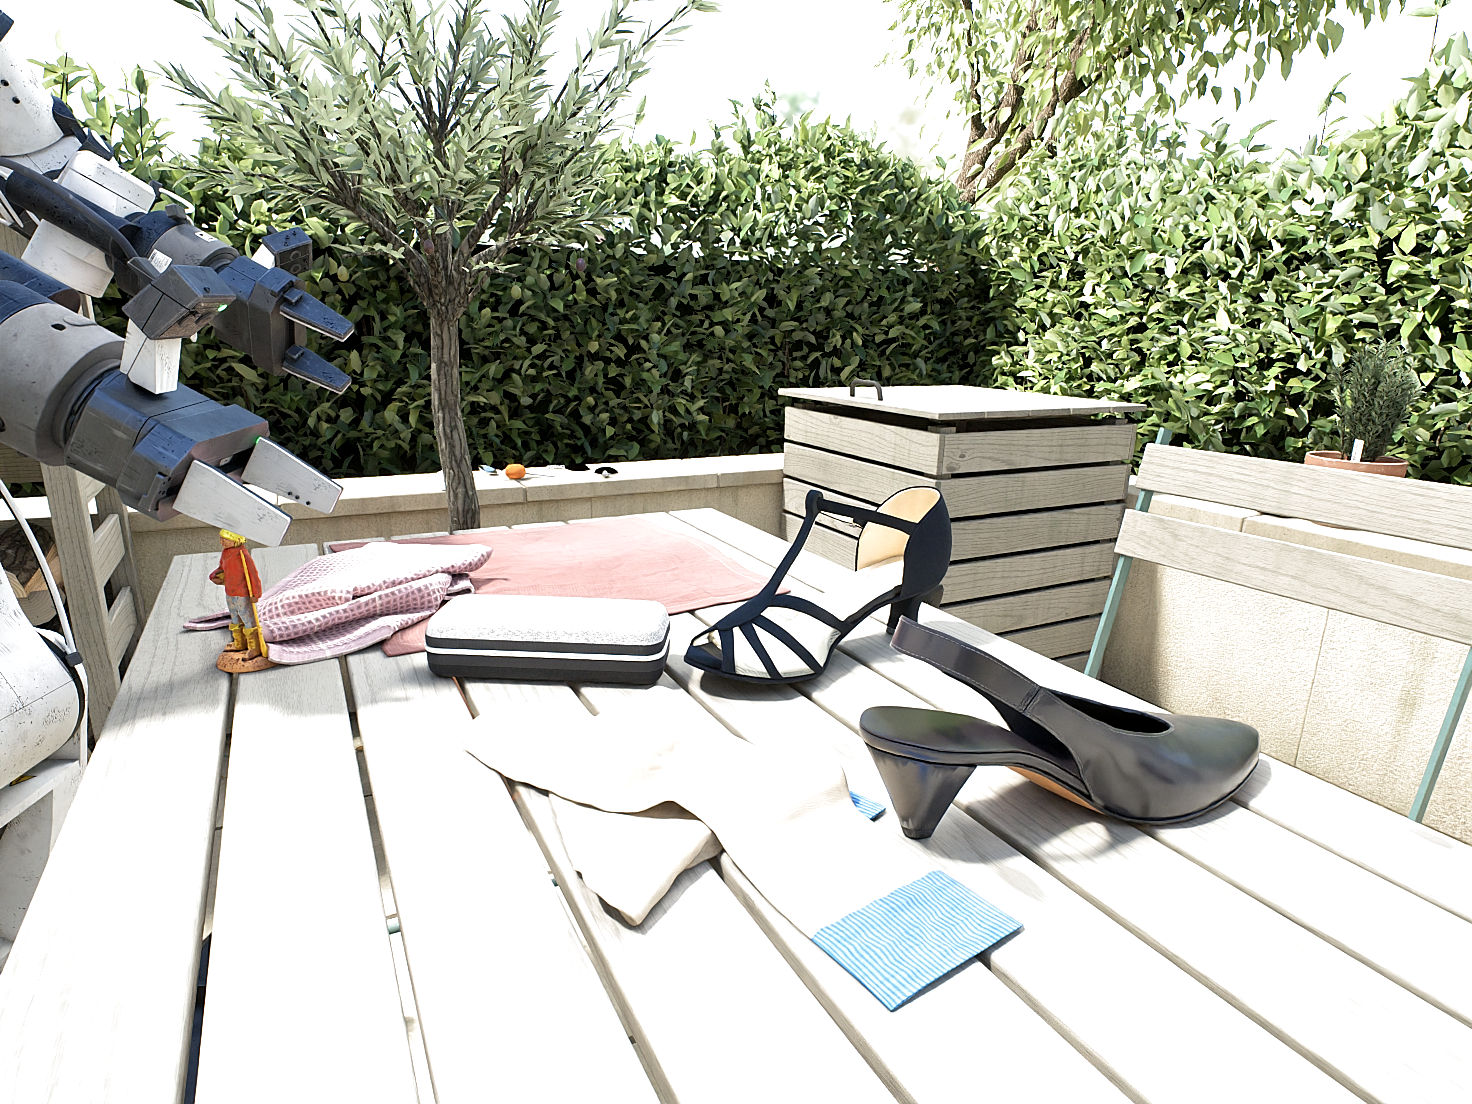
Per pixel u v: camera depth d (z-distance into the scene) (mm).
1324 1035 293
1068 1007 303
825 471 2272
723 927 339
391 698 536
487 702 533
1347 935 342
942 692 563
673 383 2697
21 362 466
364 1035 285
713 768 429
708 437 2869
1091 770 403
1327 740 1860
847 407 2501
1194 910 355
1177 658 2162
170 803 416
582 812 412
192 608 691
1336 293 2114
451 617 558
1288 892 368
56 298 526
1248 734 457
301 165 1344
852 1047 285
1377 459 1819
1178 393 2462
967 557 1992
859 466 2134
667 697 517
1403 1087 274
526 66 1276
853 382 2167
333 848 384
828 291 3025
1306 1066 281
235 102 1216
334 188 1399
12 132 904
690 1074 273
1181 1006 304
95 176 772
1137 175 2738
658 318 2795
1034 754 397
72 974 308
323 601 654
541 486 2145
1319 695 1865
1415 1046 289
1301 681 1896
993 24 4611
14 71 878
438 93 1606
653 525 999
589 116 1635
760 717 521
